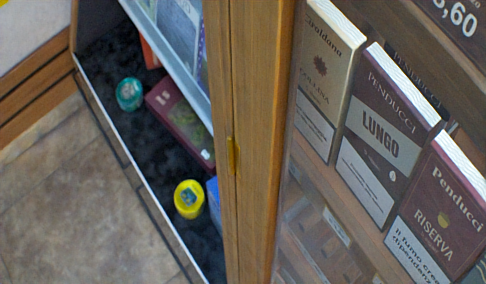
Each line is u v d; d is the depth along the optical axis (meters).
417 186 0.414
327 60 0.452
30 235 1.913
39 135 2.090
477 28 0.265
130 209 1.966
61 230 1.925
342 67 0.437
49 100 1.954
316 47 0.457
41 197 1.987
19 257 1.871
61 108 2.091
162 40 1.392
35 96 1.884
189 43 1.275
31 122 1.953
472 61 0.276
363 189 0.514
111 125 1.674
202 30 1.177
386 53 0.410
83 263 1.867
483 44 0.266
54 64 1.857
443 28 0.285
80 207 1.969
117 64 1.785
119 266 1.864
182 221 1.525
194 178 1.587
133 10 1.445
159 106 1.655
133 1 1.461
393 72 0.401
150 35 1.401
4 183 2.015
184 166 1.605
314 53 0.465
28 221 1.940
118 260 1.875
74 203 1.976
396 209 0.489
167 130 1.663
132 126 1.671
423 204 0.418
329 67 0.455
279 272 1.016
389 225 0.522
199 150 1.583
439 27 0.287
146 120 1.680
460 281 0.440
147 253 1.888
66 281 1.834
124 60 1.792
